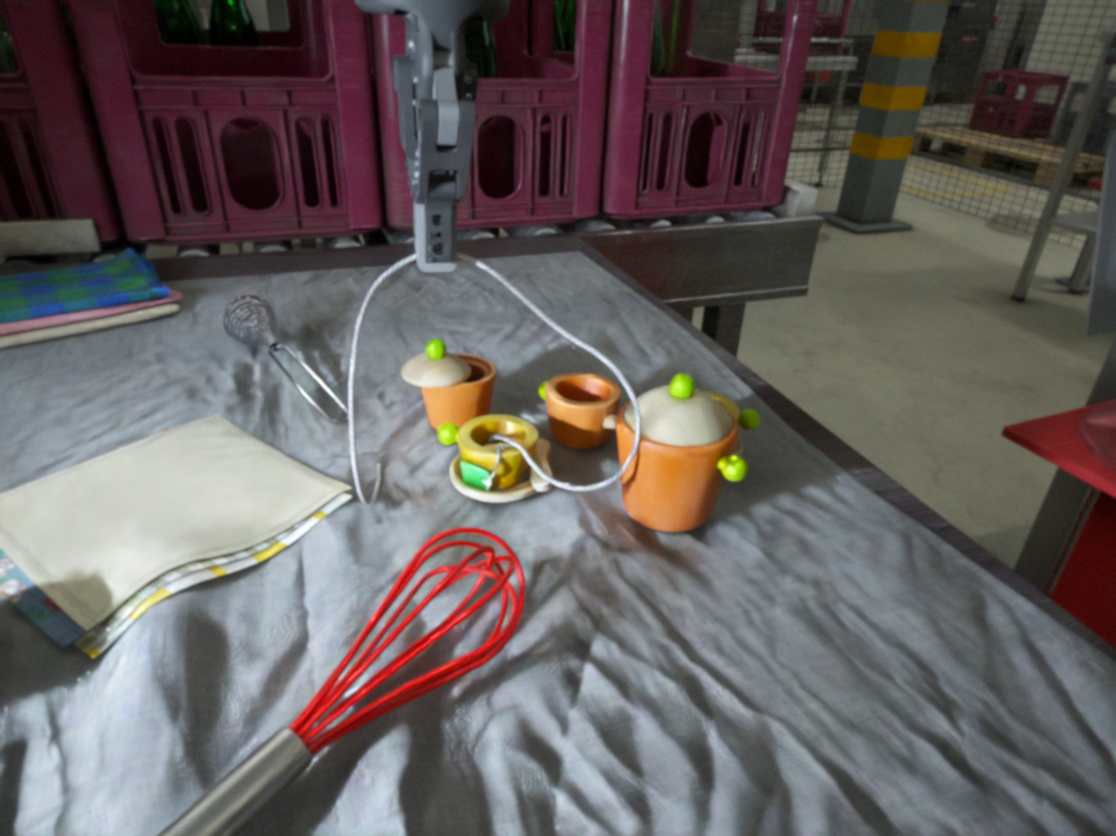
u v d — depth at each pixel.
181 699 0.346
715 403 0.463
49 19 0.791
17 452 0.536
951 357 2.324
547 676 0.379
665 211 1.122
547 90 0.994
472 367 0.590
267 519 0.473
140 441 0.547
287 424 0.581
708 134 1.174
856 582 0.448
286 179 0.941
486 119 0.981
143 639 0.372
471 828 0.307
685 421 0.445
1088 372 2.260
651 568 0.451
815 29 3.908
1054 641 0.414
